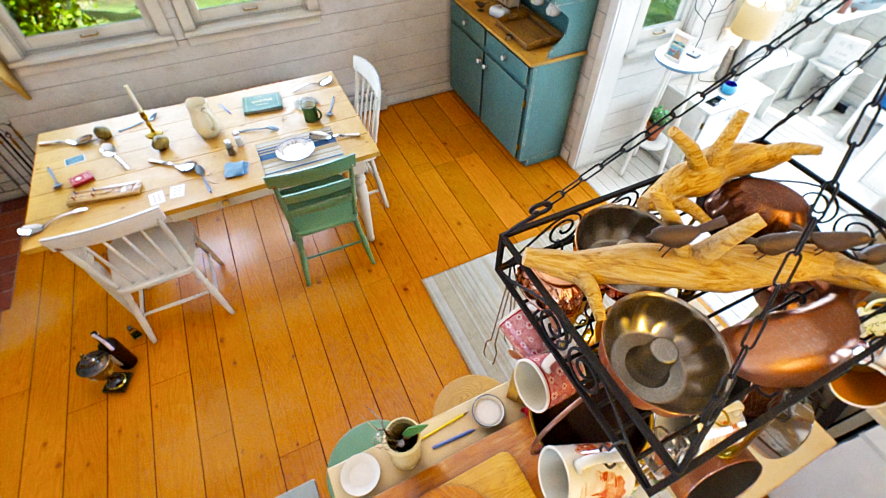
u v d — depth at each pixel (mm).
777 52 3618
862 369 779
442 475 1238
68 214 2026
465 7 3333
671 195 671
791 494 1861
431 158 3550
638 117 3451
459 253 2938
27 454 2100
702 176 669
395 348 2492
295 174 2036
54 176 2203
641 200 676
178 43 2963
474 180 3396
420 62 3862
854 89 4142
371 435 1597
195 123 2343
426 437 1325
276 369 2397
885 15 3778
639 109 3386
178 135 2441
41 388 2301
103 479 2041
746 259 589
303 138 2417
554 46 2829
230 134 2457
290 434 2186
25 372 2353
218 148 2378
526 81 2961
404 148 3622
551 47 2963
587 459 575
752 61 3513
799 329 587
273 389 2327
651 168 3536
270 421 2223
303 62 3415
